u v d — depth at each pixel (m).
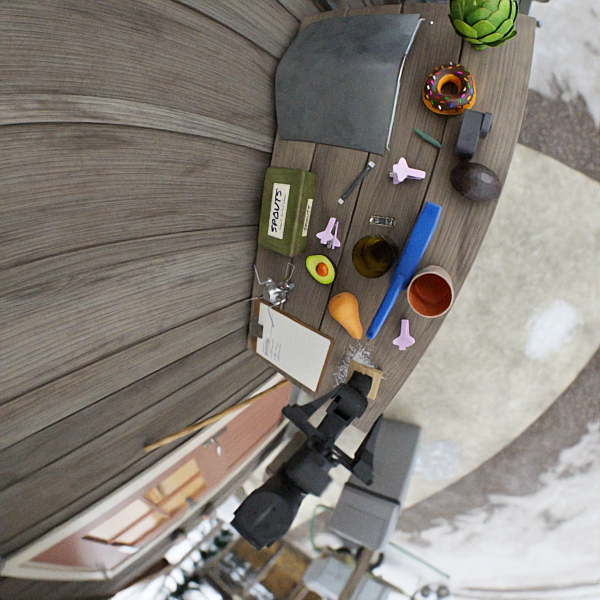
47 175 0.189
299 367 0.682
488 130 0.216
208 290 0.595
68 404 0.333
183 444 0.765
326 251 0.514
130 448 0.537
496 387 0.952
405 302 0.436
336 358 0.590
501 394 0.938
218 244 0.547
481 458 1.070
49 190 0.201
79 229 0.269
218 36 0.264
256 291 0.706
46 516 0.270
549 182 0.567
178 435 0.653
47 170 0.186
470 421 1.087
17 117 0.110
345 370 0.583
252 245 0.663
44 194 0.197
